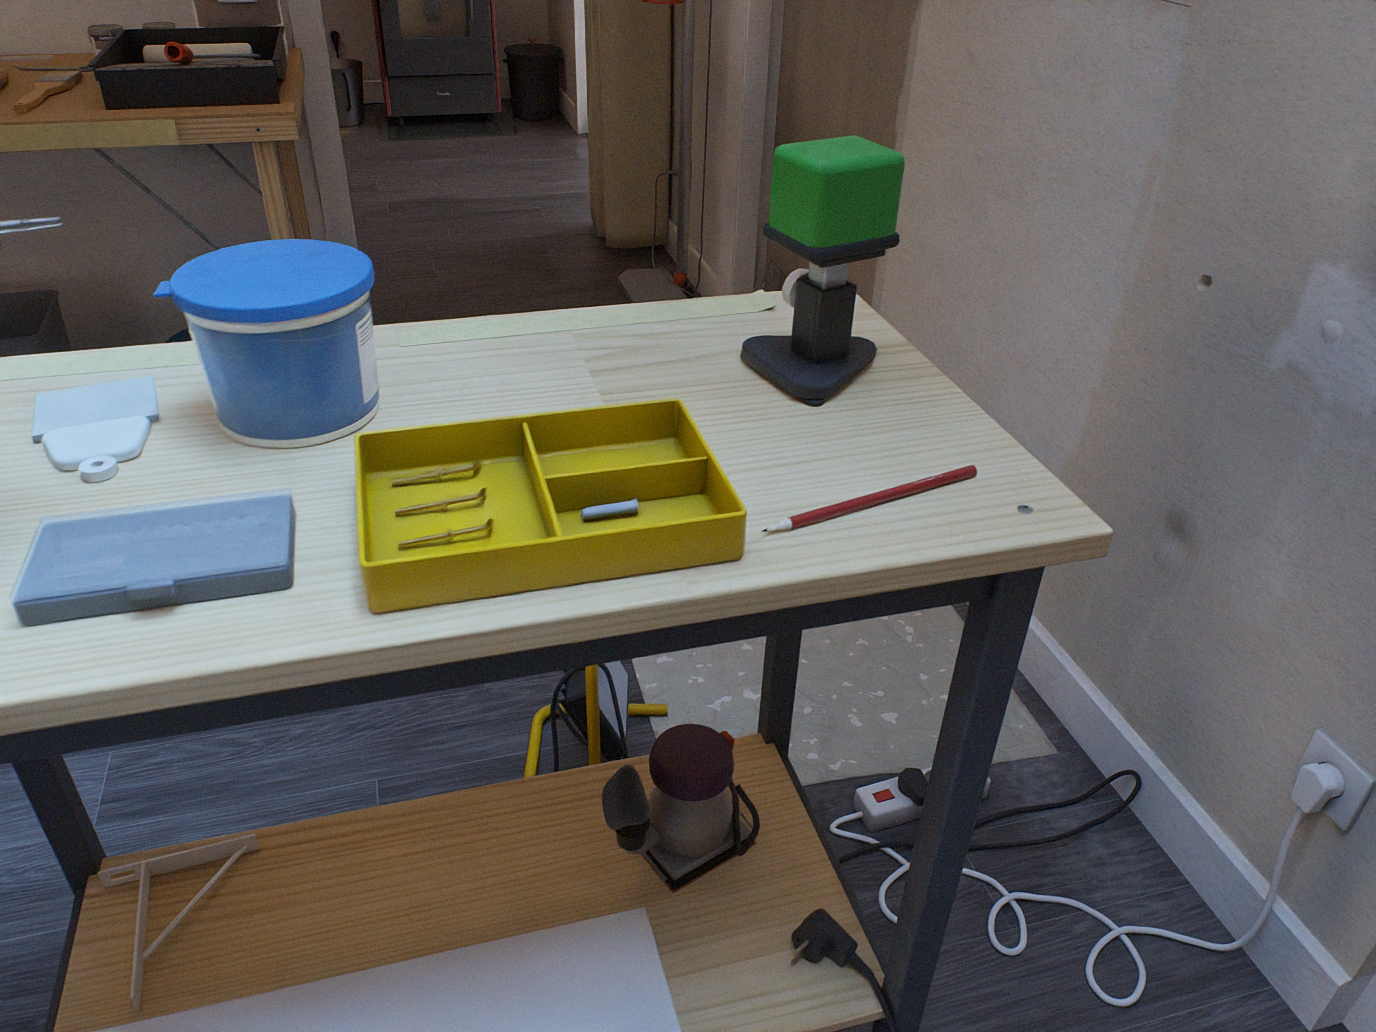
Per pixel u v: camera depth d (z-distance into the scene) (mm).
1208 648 1326
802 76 2318
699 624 647
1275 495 1189
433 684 616
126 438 712
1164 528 1379
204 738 1572
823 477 709
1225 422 1248
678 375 833
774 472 712
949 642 1794
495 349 865
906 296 1983
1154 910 1361
